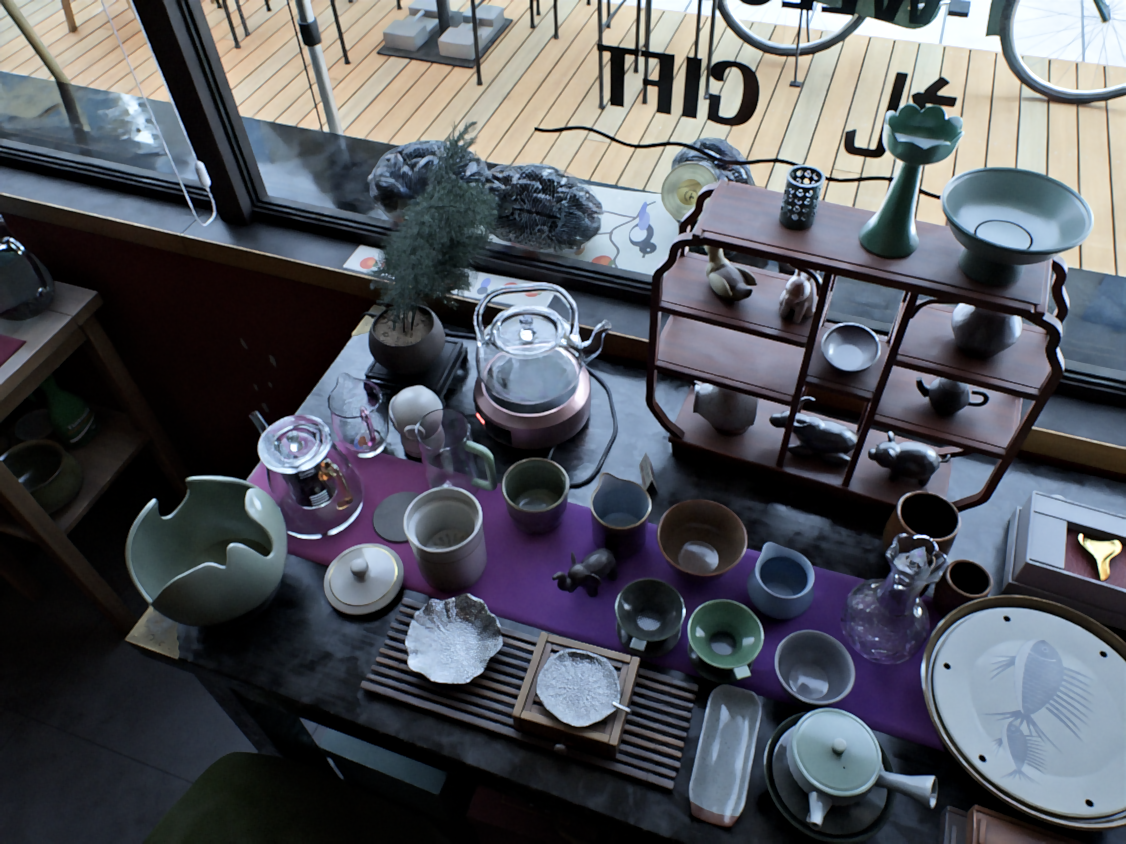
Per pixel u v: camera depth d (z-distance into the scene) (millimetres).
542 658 937
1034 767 833
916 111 802
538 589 1040
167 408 1914
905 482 1083
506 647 994
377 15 3953
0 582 2034
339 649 999
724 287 956
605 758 909
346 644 1003
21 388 1533
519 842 1404
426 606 994
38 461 1778
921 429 968
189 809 1056
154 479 2227
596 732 880
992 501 1103
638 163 3126
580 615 1016
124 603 2023
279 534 967
